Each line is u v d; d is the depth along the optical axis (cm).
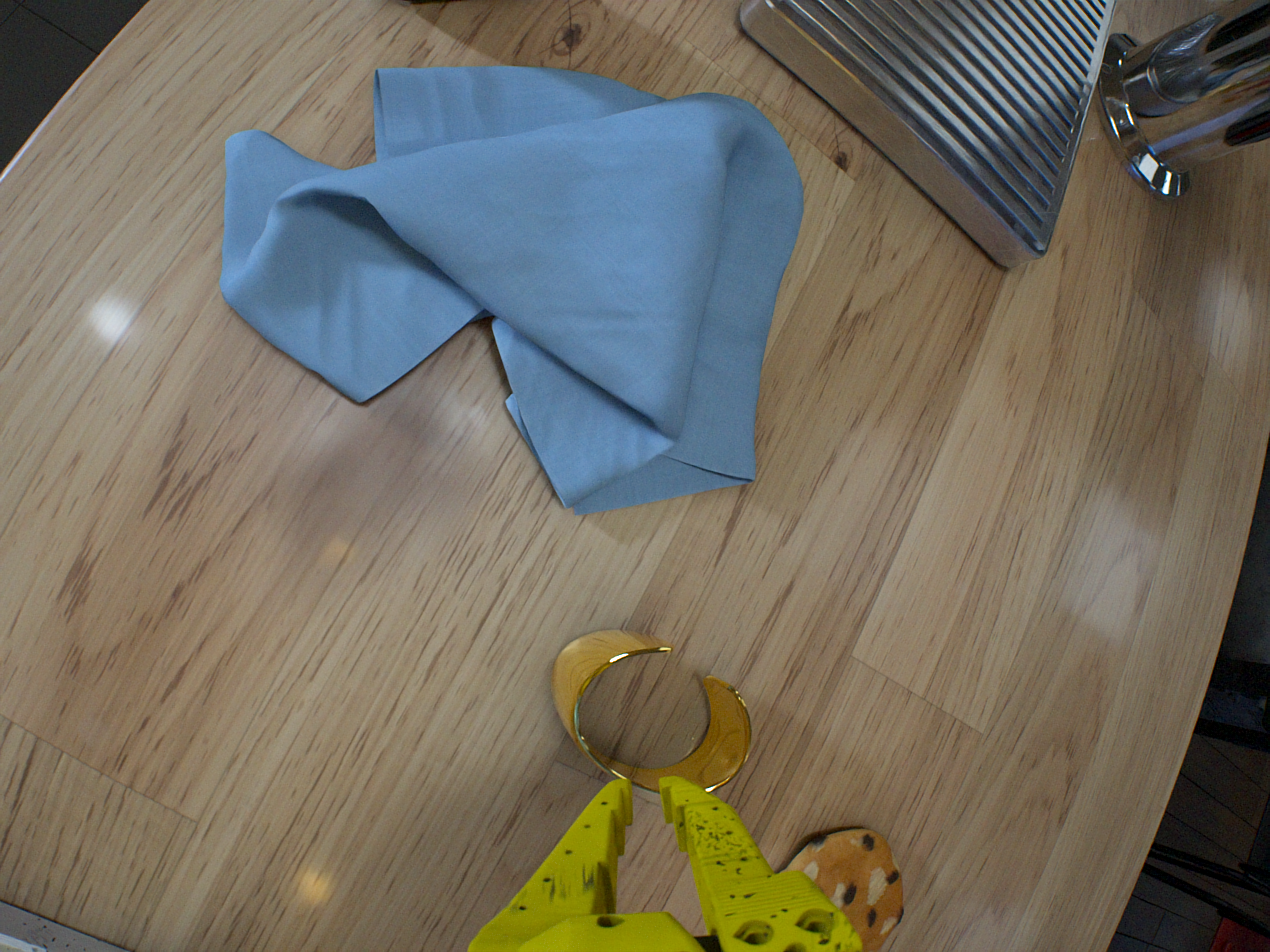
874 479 26.6
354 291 19.1
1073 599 30.9
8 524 16.3
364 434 20.0
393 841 19.8
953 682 27.9
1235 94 28.1
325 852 19.1
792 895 10.6
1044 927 30.2
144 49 17.8
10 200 16.4
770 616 24.7
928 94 25.5
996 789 28.8
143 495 17.8
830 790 25.5
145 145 17.9
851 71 24.4
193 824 17.7
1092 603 31.5
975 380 28.9
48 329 16.9
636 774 21.9
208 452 18.5
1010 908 29.2
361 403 20.1
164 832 17.4
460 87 20.5
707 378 23.3
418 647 20.4
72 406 17.1
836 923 9.7
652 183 20.0
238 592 18.6
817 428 25.7
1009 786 29.1
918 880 27.1
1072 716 30.8
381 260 19.5
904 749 26.8
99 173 17.4
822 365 25.9
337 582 19.6
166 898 17.3
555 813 21.7
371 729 19.8
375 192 17.5
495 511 21.4
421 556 20.5
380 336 19.4
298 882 18.7
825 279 26.1
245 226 18.2
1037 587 30.0
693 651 23.6
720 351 23.1
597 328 20.2
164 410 18.0
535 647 21.7
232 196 17.9
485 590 21.2
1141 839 33.4
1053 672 30.3
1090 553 31.5
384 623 20.1
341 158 20.0
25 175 16.6
